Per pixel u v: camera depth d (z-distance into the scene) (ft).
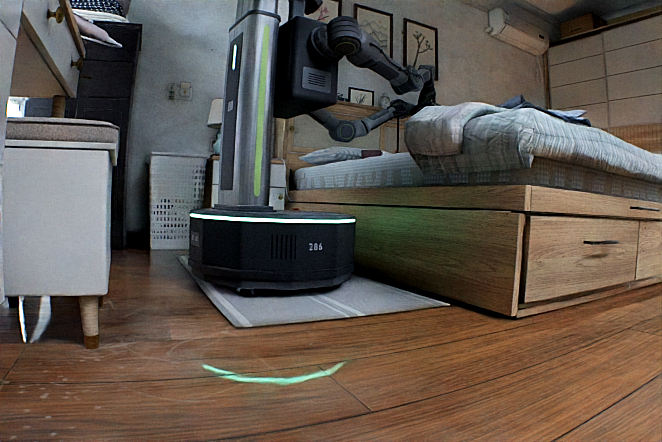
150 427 1.552
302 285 4.055
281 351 2.657
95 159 2.228
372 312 3.686
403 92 5.360
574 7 13.015
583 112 4.358
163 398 1.838
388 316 3.644
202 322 3.178
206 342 2.721
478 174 4.140
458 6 12.077
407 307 3.901
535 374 2.259
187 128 8.773
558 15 13.923
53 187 2.110
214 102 8.393
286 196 8.872
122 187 7.006
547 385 2.086
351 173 6.604
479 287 3.858
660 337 2.751
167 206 7.427
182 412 1.726
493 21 12.501
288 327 3.205
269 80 4.294
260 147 4.286
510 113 3.525
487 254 3.780
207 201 8.283
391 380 2.245
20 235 2.022
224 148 4.566
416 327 3.312
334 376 2.286
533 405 1.858
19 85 2.914
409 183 5.221
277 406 1.882
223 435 1.572
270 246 3.926
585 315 3.582
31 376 1.804
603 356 2.461
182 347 2.578
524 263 3.480
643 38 10.340
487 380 2.214
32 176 2.042
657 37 9.930
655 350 2.473
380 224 5.490
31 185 2.042
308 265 4.052
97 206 2.250
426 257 4.612
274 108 4.836
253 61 4.181
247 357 2.507
